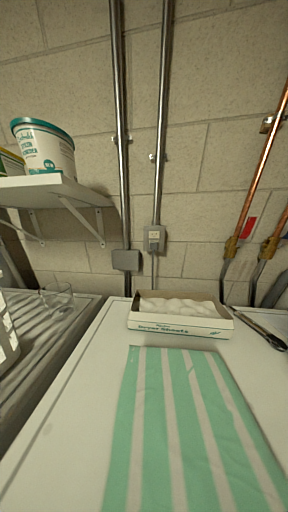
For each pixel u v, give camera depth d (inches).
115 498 3.43
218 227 16.41
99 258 21.28
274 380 7.96
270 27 9.65
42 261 23.46
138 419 4.79
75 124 13.95
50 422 6.33
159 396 5.43
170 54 10.91
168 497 3.45
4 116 14.58
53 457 5.37
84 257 21.65
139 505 3.35
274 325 12.26
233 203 15.01
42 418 6.46
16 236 21.82
